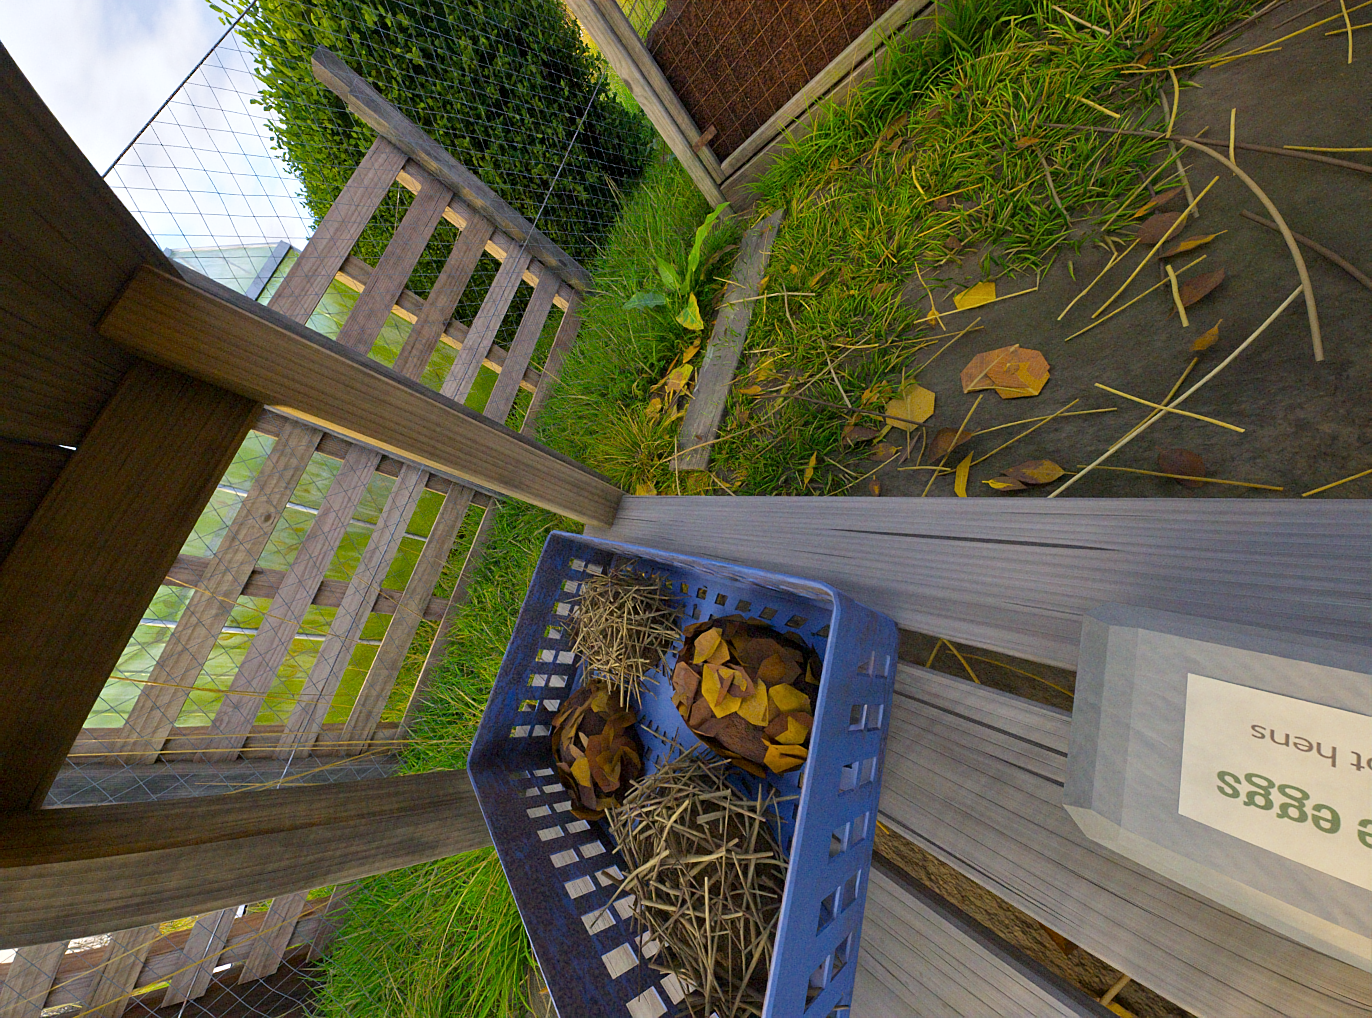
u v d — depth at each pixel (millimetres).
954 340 554
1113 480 391
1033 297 507
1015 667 395
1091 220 489
